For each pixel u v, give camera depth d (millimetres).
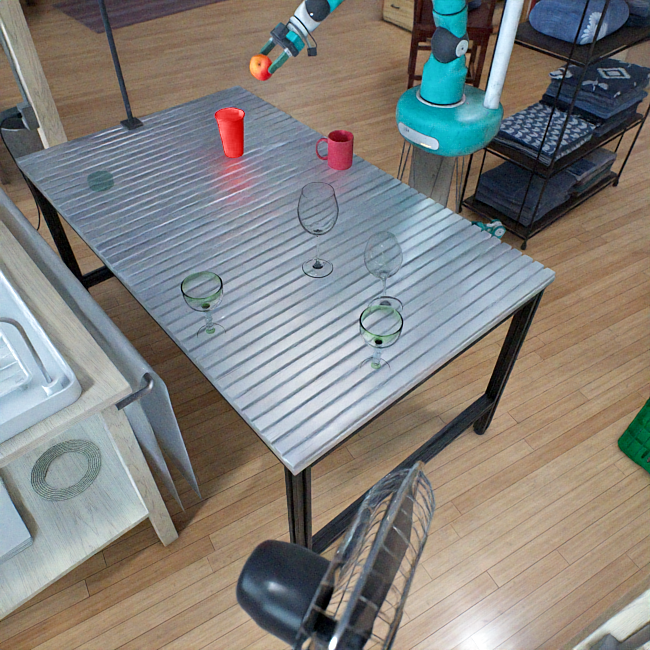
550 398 2112
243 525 1762
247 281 1429
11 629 1552
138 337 2301
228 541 1727
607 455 1948
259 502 1815
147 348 2261
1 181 3046
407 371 1231
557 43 2192
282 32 1648
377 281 1442
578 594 1631
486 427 1981
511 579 1658
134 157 1836
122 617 1576
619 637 999
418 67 4193
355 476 1882
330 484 1861
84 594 1616
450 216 1628
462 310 1374
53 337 1253
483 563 1689
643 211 2952
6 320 970
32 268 1412
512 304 1381
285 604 637
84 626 1559
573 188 2892
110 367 1196
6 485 1590
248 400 1173
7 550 1452
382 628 1564
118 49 4366
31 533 1496
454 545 1726
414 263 1482
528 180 2736
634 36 2252
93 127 3509
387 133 3497
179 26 4719
